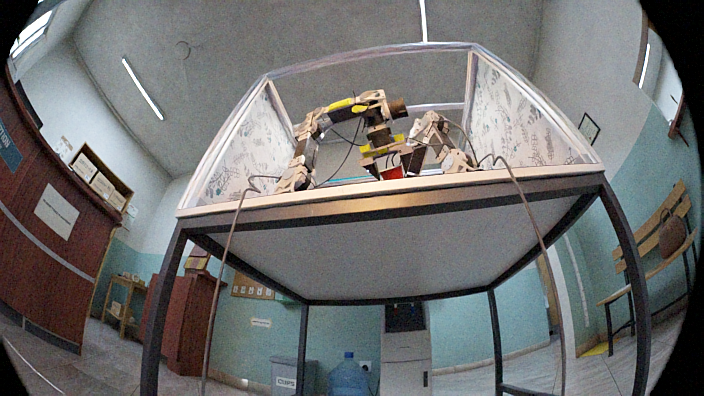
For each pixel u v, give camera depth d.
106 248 1.801
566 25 0.750
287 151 1.305
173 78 1.932
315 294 1.101
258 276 0.801
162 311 0.367
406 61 1.904
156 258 2.434
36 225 0.346
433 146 0.625
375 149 0.641
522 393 0.455
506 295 2.474
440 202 0.352
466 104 1.061
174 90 2.074
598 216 1.043
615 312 0.634
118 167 2.299
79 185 0.647
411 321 1.275
